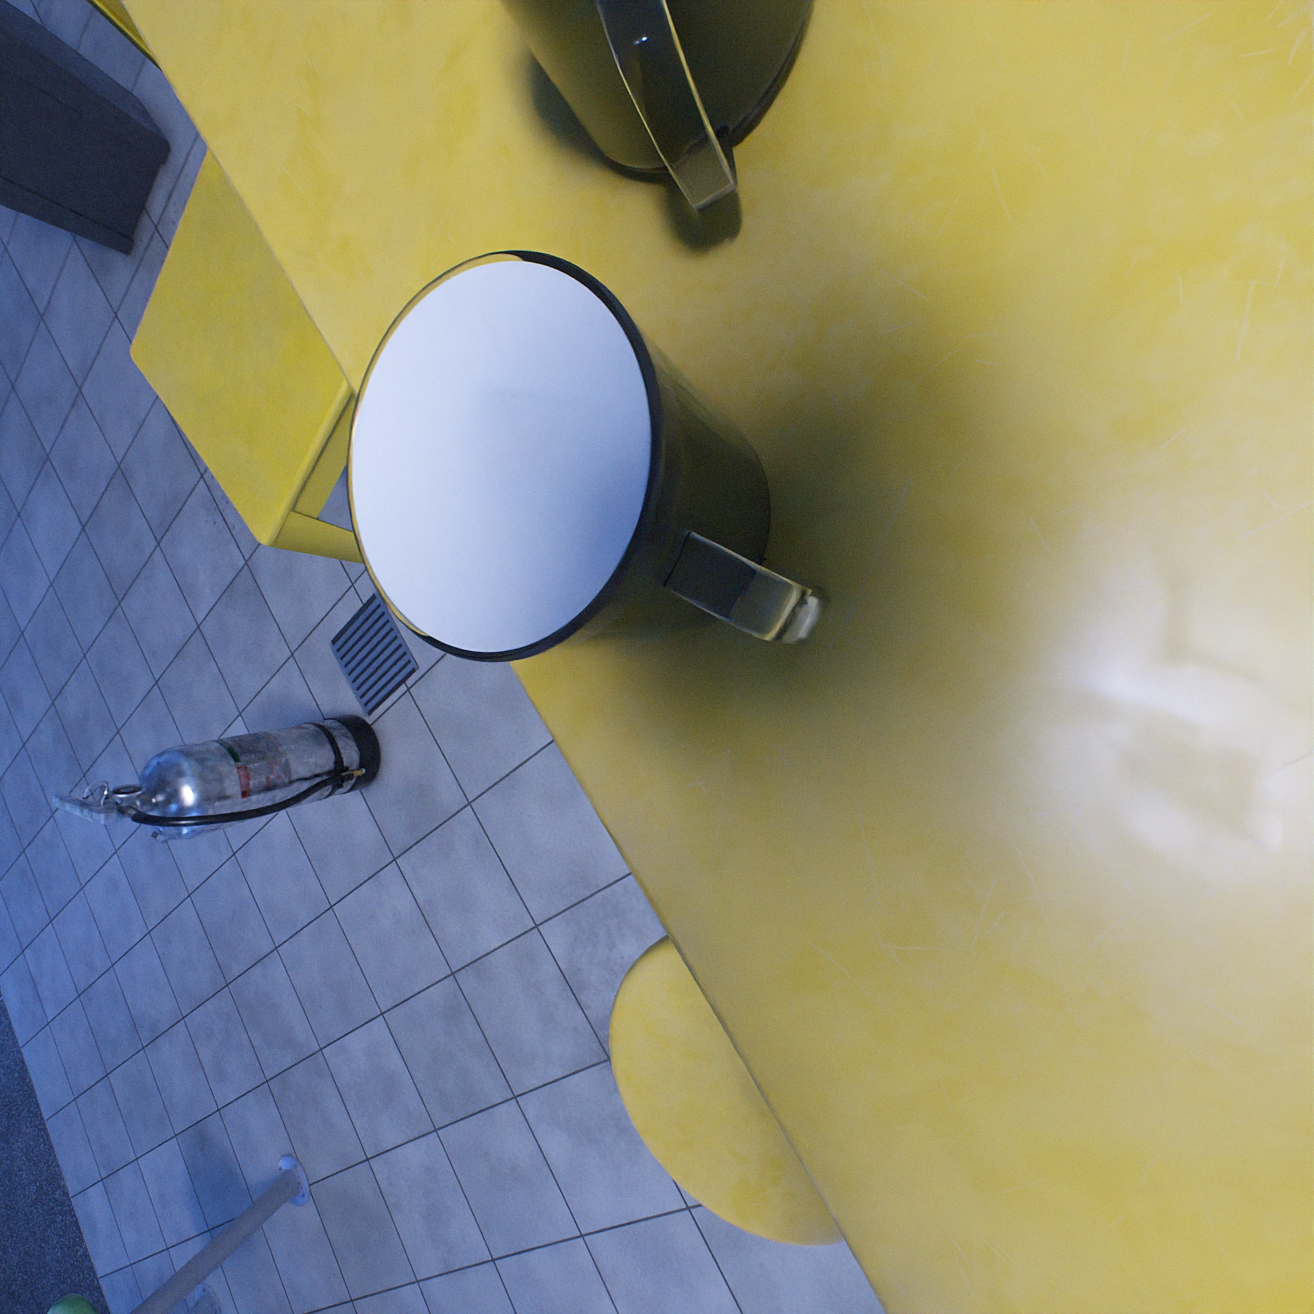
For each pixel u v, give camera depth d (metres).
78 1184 2.198
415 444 0.125
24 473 1.979
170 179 1.519
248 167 0.281
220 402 0.805
